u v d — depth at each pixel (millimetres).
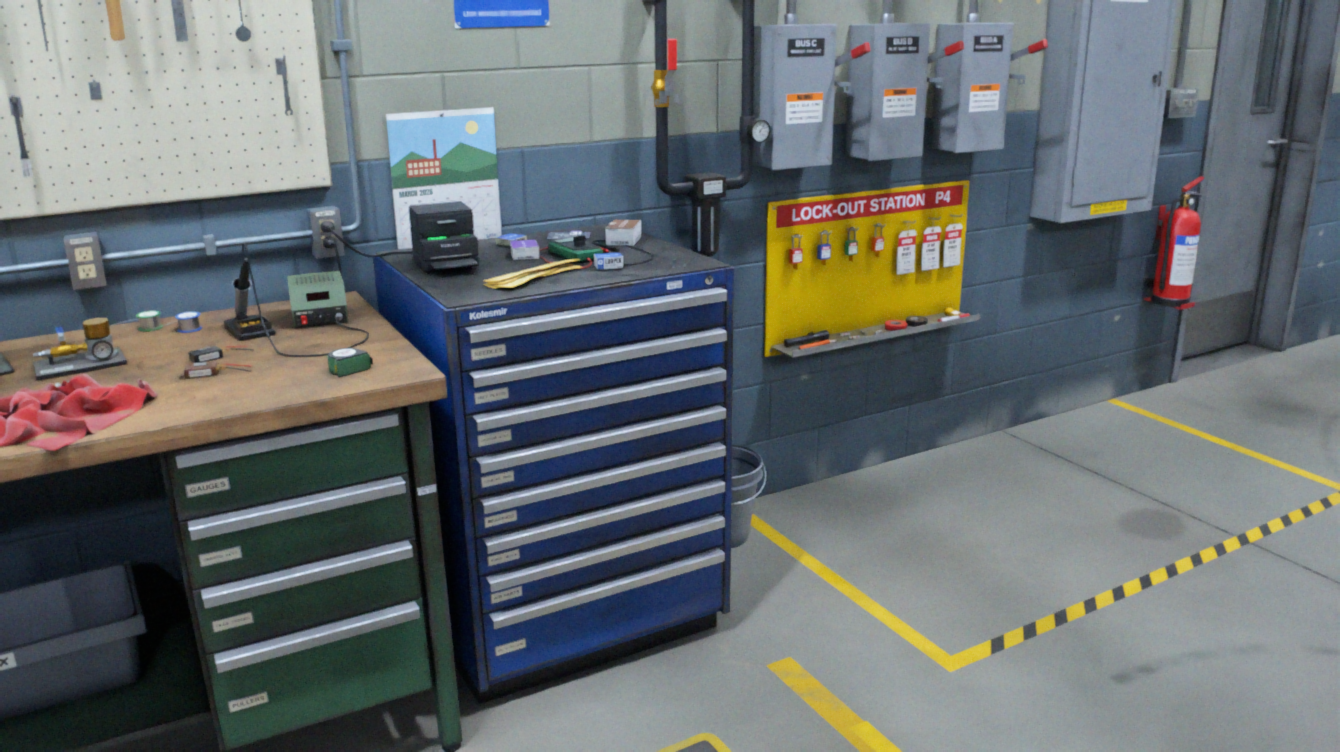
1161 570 2998
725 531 2616
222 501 1883
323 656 2073
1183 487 3515
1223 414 4138
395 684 2175
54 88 2144
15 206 2170
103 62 2176
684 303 2322
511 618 2337
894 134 3172
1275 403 4245
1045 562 3057
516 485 2279
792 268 3271
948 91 3304
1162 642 2656
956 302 3675
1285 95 4595
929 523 3301
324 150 2460
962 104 3273
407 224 2630
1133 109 3647
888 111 3134
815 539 3213
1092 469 3665
